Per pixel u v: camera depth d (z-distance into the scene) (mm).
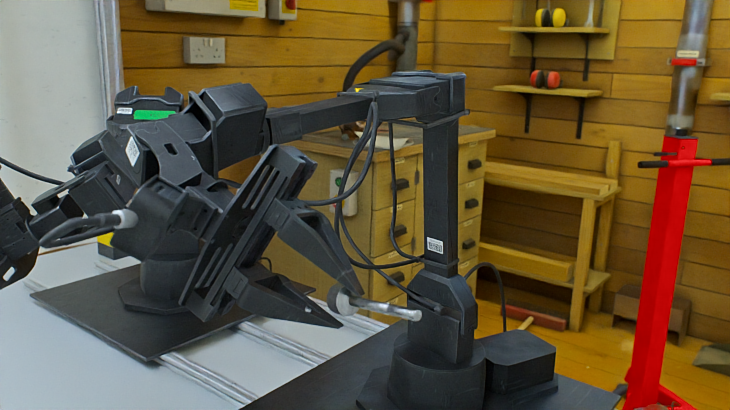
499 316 2985
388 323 2321
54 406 878
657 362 1970
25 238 639
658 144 2788
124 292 1181
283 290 498
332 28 2723
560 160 3070
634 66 2792
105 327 1058
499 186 3295
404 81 693
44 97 1434
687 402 2310
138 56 2019
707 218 2721
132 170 527
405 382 809
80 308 1129
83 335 1085
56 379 946
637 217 2896
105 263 1379
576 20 2892
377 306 448
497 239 3356
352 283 464
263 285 498
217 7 2100
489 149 3293
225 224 472
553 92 2809
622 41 2804
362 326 1125
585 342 2750
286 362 1012
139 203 394
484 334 2793
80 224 357
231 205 461
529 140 3149
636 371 2003
